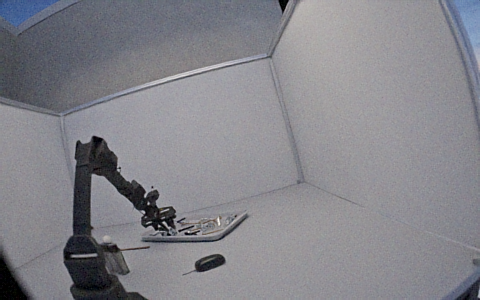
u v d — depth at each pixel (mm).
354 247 525
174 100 1425
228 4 1624
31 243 717
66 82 1422
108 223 1308
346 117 765
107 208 1318
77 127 1335
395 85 494
